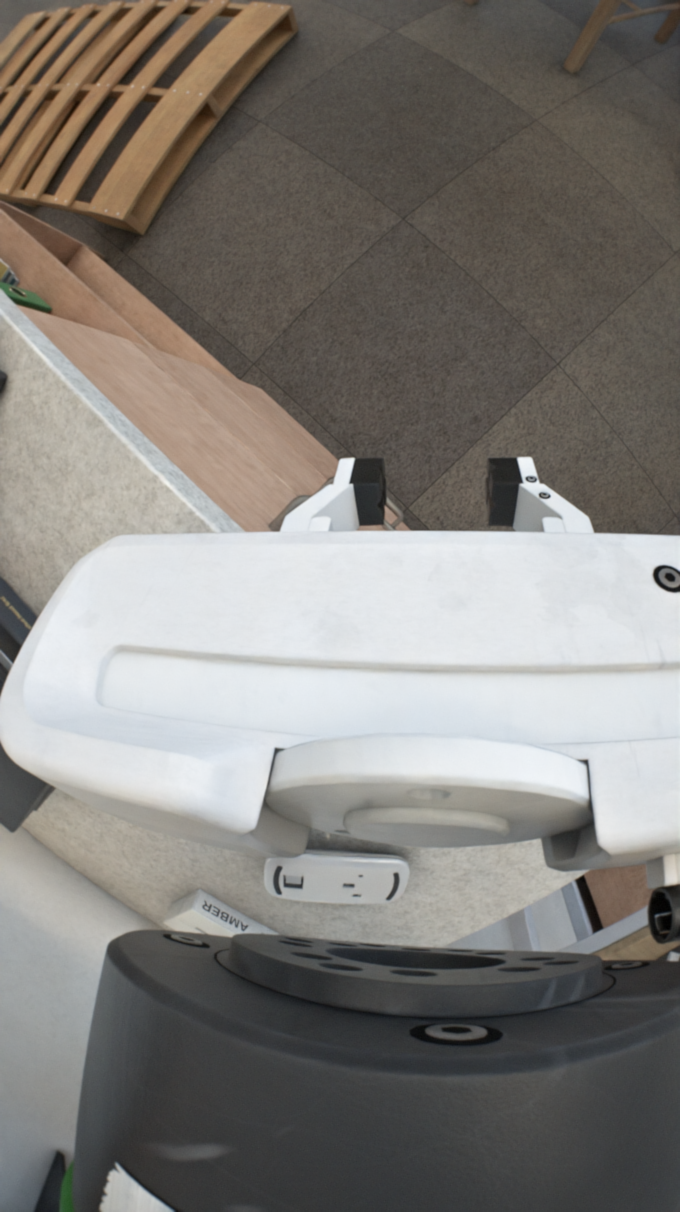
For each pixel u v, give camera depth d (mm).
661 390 927
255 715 82
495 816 68
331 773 60
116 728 74
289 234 880
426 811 66
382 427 1003
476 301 907
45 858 343
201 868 332
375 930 345
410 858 310
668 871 60
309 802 72
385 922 340
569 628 84
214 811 62
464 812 66
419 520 1063
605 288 868
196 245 892
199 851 324
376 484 137
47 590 263
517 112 736
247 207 860
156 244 891
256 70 709
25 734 69
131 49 596
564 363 932
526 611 88
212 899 340
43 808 331
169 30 647
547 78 684
